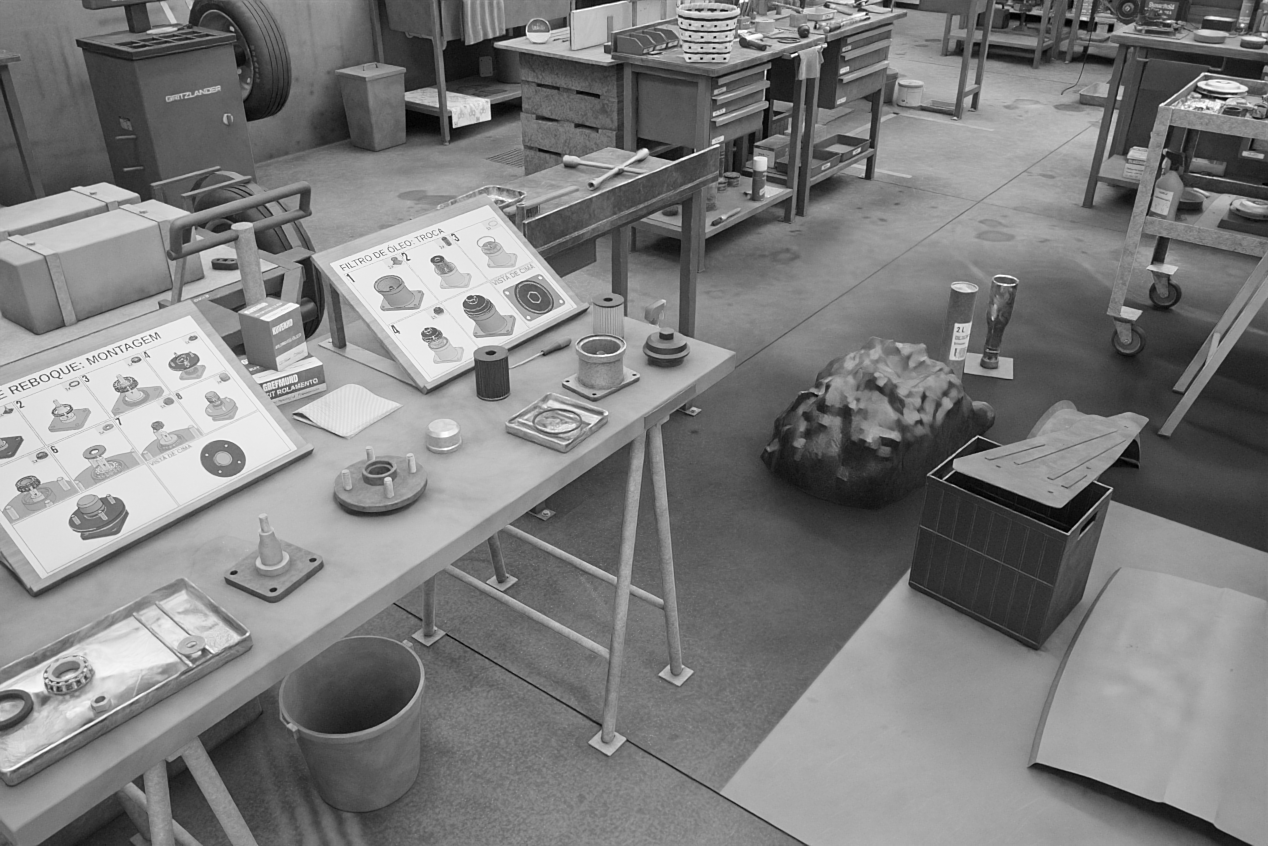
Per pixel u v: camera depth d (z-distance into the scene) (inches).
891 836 81.79
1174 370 150.42
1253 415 139.34
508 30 279.56
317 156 238.96
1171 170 141.09
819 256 187.63
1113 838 81.71
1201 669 94.19
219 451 64.45
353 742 77.96
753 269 182.11
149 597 54.10
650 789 85.59
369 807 83.04
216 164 189.11
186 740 48.56
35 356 62.14
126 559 58.07
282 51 188.78
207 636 52.58
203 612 54.14
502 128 260.64
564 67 190.68
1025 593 98.39
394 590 57.14
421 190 218.22
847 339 158.39
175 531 60.35
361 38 245.47
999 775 87.03
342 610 54.55
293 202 211.20
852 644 100.62
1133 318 150.25
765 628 102.50
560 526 116.79
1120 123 221.42
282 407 72.86
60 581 55.97
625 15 195.54
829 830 82.25
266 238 139.60
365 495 61.71
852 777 86.78
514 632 101.76
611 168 122.09
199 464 63.37
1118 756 86.19
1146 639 98.51
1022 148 248.83
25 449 58.90
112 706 48.43
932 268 183.14
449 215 85.16
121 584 56.21
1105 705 91.38
